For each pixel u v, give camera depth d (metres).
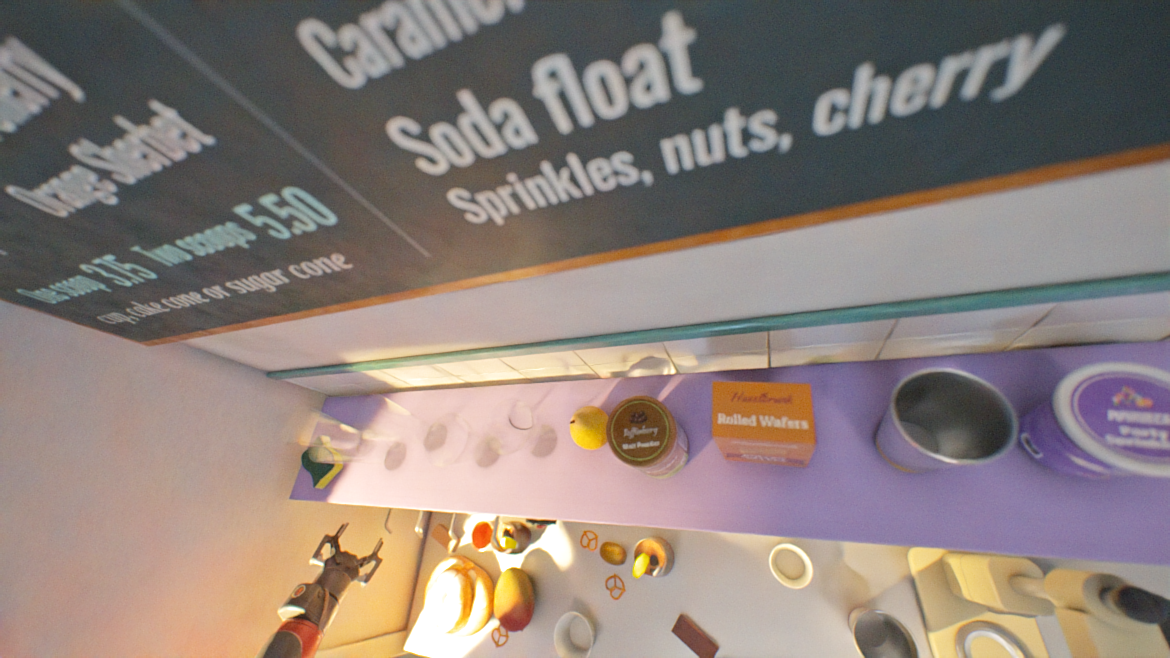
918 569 0.835
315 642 0.771
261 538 0.926
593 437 0.662
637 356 0.704
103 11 0.226
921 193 0.299
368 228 0.383
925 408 0.505
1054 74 0.219
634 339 0.630
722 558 1.002
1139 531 0.435
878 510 0.527
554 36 0.220
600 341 0.648
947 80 0.226
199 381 0.857
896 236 0.402
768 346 0.634
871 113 0.246
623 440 0.574
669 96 0.246
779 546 0.924
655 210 0.333
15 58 0.255
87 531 0.692
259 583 0.912
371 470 0.891
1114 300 0.457
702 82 0.237
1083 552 0.444
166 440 0.798
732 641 0.924
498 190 0.326
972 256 0.420
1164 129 0.242
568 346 0.674
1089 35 0.202
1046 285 0.452
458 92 0.254
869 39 0.211
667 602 1.005
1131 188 0.331
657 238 0.365
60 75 0.263
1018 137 0.253
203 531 0.833
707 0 0.201
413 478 0.837
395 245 0.404
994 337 0.553
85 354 0.714
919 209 0.368
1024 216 0.366
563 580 1.121
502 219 0.357
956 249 0.412
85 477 0.697
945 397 0.465
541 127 0.272
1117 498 0.452
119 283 0.522
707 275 0.485
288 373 0.940
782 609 0.915
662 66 0.230
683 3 0.202
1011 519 0.477
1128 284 0.424
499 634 1.119
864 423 0.576
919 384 0.457
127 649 0.717
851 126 0.255
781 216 0.329
